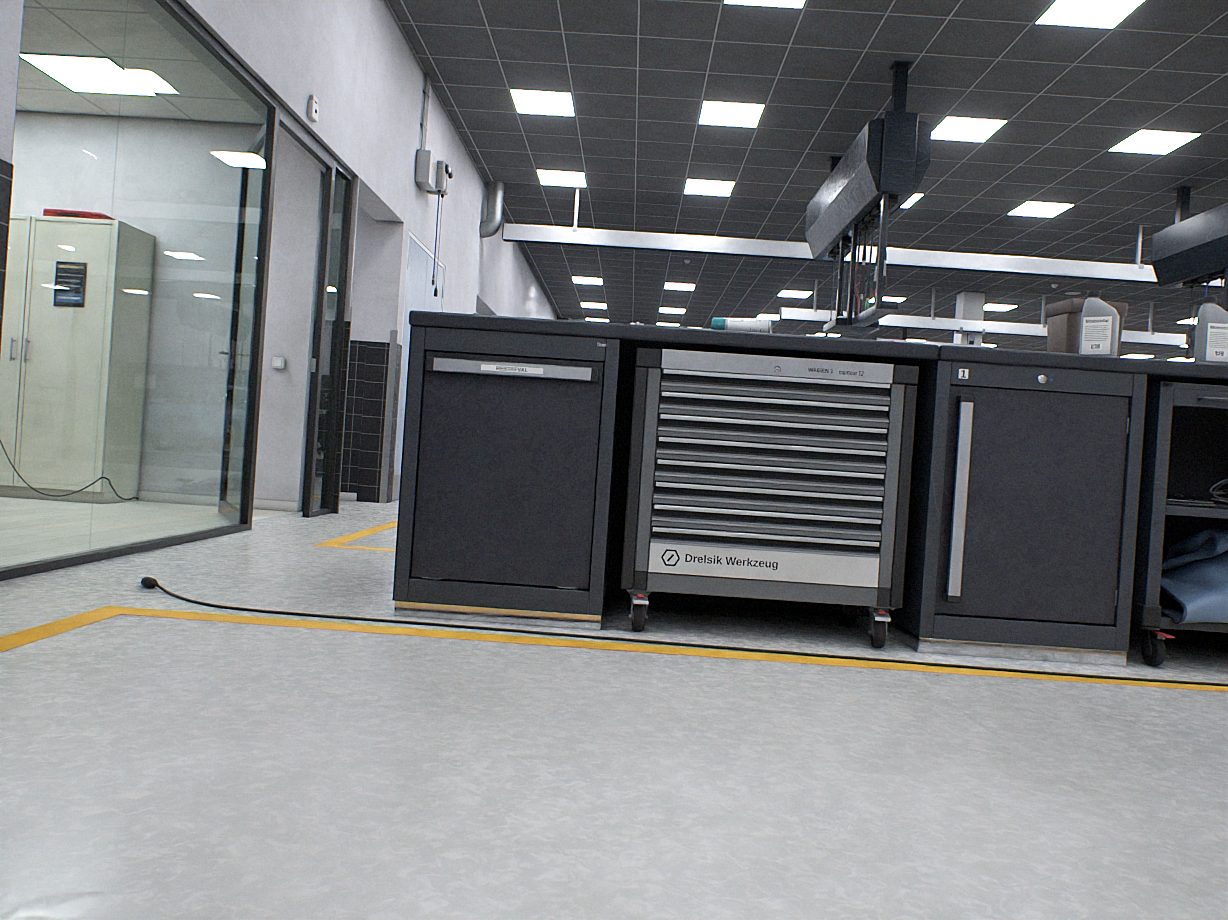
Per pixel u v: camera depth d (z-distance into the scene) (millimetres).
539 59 7669
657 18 6802
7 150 2900
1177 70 7033
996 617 2938
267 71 4824
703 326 22794
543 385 2937
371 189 6810
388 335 7783
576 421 2936
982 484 2915
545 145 9867
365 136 6567
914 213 11509
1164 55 6804
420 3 6809
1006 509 2913
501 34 7243
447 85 8366
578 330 2911
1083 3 6135
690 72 7728
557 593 2927
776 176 10401
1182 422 3468
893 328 21037
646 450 2936
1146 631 2958
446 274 9619
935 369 2924
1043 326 15901
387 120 7085
